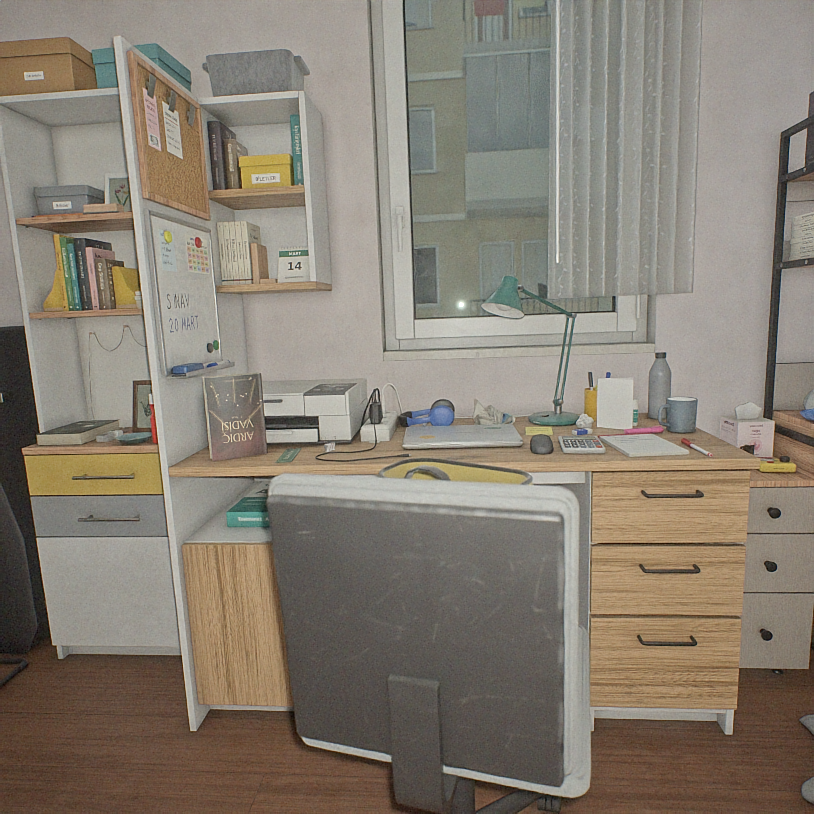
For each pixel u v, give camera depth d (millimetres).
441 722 802
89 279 1838
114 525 1841
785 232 1844
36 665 1930
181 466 1477
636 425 1751
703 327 1912
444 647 771
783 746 1458
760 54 1768
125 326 2033
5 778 1452
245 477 1998
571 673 760
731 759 1423
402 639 787
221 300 1831
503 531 704
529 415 1969
